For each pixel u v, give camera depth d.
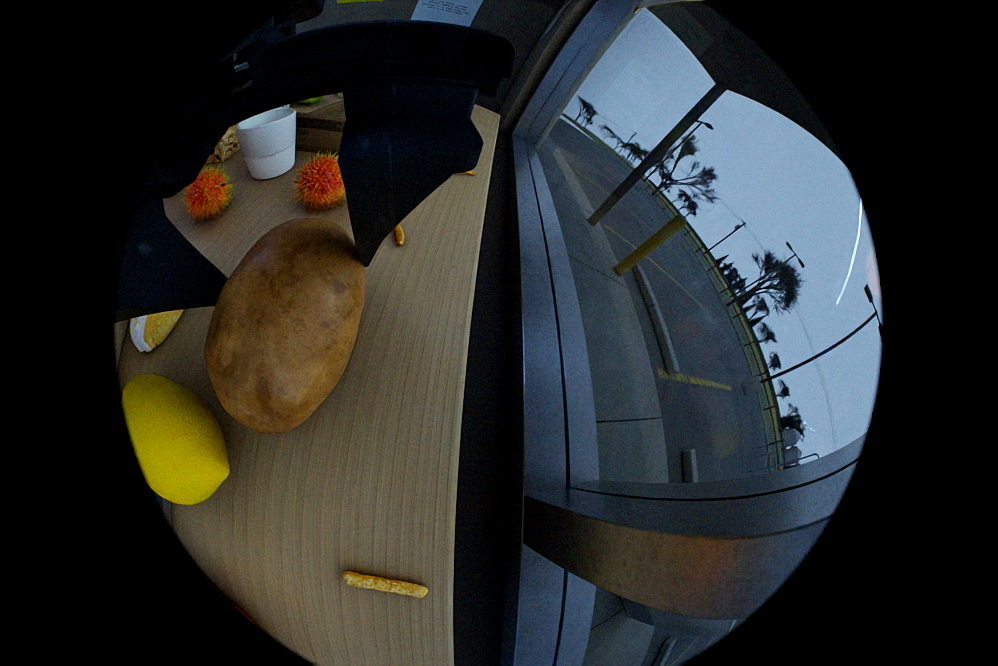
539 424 0.211
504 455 0.211
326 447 0.085
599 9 0.218
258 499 0.052
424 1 0.546
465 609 0.111
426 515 0.090
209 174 0.058
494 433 0.218
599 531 0.092
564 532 0.113
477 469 0.193
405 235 0.168
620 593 0.058
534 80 0.544
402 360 0.125
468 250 0.191
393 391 0.115
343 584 0.050
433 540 0.084
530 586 0.123
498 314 0.292
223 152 0.088
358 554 0.064
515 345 0.265
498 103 1.546
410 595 0.059
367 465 0.090
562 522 0.119
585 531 0.100
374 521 0.078
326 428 0.089
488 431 0.216
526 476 0.179
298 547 0.051
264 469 0.062
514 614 0.106
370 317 0.127
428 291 0.154
